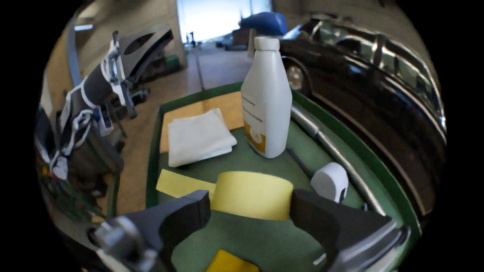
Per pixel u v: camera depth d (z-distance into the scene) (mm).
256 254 146
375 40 537
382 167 172
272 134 230
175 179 153
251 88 210
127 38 107
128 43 109
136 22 2972
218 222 191
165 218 60
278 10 4697
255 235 170
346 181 161
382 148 804
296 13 4967
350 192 189
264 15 127
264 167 265
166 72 4626
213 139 300
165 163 292
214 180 253
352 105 1056
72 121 82
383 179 167
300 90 1918
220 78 3211
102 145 979
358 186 181
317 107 348
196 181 152
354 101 1009
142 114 2353
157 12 3148
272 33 140
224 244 162
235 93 514
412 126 385
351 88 985
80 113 93
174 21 3784
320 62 1240
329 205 66
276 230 172
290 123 358
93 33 1798
